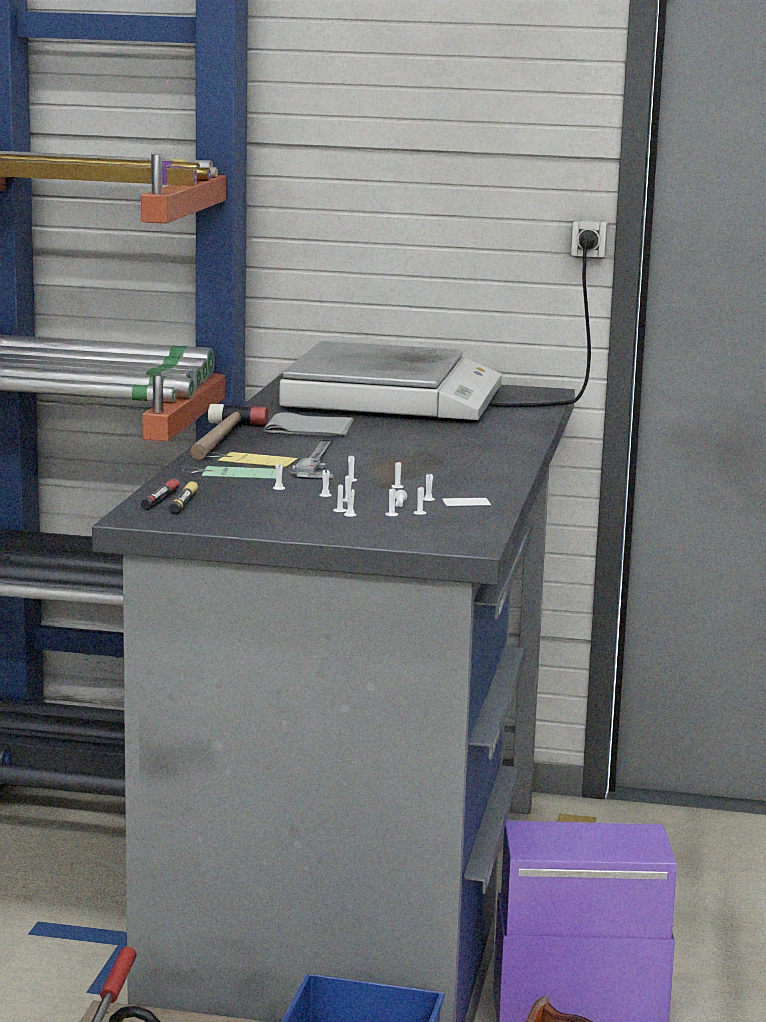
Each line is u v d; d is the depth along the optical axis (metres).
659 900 3.044
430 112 3.719
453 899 2.806
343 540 2.698
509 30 3.650
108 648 4.072
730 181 3.702
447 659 2.708
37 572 3.711
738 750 4.007
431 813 2.776
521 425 3.440
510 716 4.023
